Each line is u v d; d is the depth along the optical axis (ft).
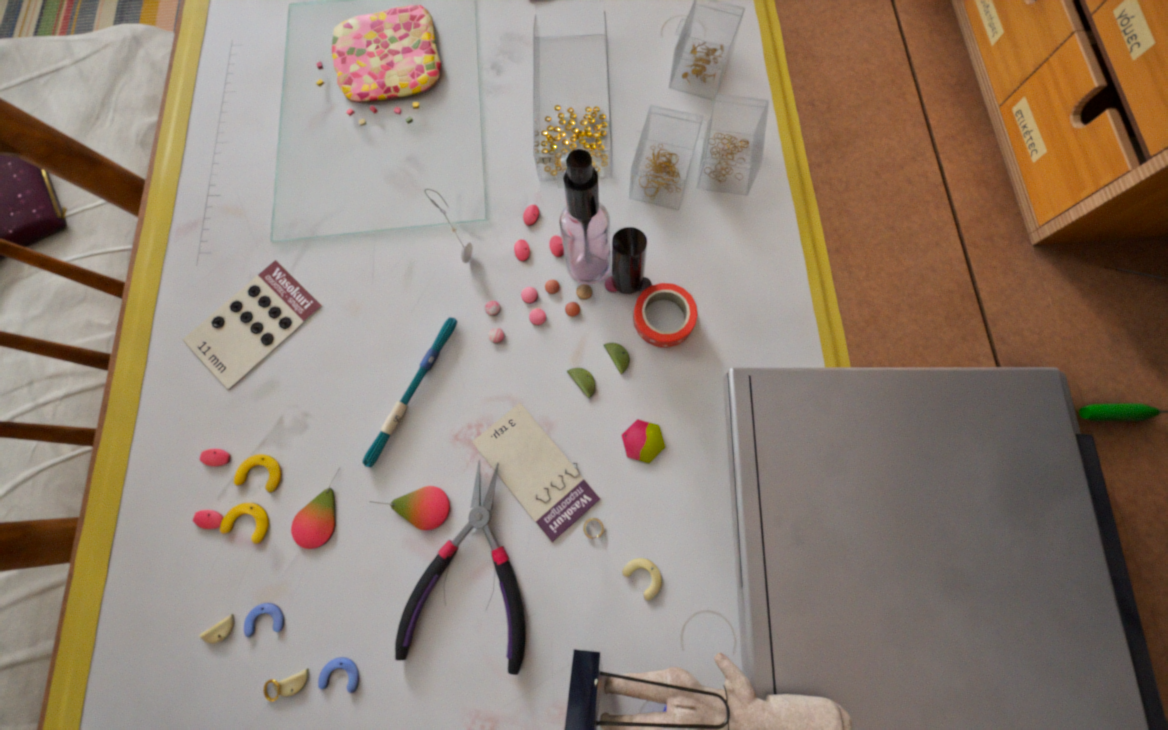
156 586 1.032
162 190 1.281
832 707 0.823
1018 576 0.938
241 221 1.254
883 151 1.278
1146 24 0.928
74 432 1.349
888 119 1.303
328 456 1.095
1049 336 1.141
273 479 1.076
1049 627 0.915
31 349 1.298
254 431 1.113
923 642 0.911
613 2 1.417
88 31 4.677
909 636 0.913
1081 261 1.188
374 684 0.977
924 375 1.041
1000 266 1.189
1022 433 1.008
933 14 1.391
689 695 0.856
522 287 1.192
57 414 2.045
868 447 1.004
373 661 0.988
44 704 0.985
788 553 0.953
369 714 0.964
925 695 0.888
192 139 1.322
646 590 1.004
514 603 0.982
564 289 1.188
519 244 1.212
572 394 1.121
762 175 1.259
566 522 1.045
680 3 1.411
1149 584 1.002
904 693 0.889
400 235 1.235
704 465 1.074
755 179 1.257
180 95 1.359
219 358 1.156
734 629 0.990
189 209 1.266
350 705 0.968
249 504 1.063
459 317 1.175
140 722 0.968
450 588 1.020
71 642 1.012
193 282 1.213
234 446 1.105
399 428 1.109
